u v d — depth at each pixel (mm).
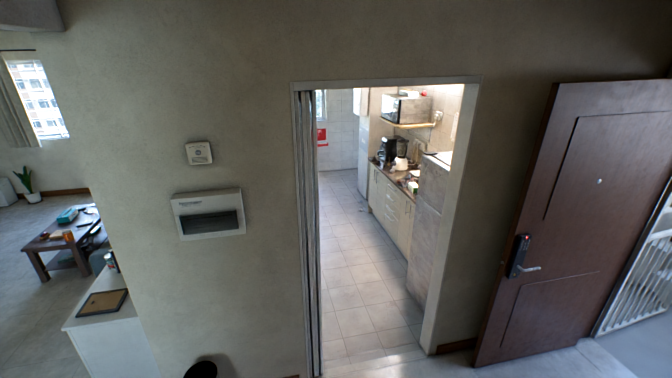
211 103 1299
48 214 4638
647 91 1523
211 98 1291
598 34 1533
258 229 1603
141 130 1287
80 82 1172
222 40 1210
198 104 1290
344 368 2298
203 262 1618
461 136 1692
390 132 4485
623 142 1626
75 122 1225
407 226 3228
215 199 1405
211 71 1248
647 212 1998
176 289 1654
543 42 1491
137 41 1155
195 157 1344
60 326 2701
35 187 5149
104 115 1235
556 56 1537
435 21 1346
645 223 2043
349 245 3762
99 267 2737
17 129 4655
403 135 4206
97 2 1083
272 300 1826
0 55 4280
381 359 2360
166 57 1195
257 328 1896
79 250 3195
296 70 1313
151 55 1182
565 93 1430
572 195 1714
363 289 3060
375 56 1356
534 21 1438
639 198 1849
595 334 2460
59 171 5122
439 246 2036
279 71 1301
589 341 2475
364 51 1338
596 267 2054
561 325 2258
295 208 1595
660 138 1669
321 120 5674
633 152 1672
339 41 1300
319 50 1298
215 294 1721
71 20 1089
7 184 4928
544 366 2286
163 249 1539
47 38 1096
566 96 1438
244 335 1898
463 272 2067
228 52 1232
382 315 2754
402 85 1434
